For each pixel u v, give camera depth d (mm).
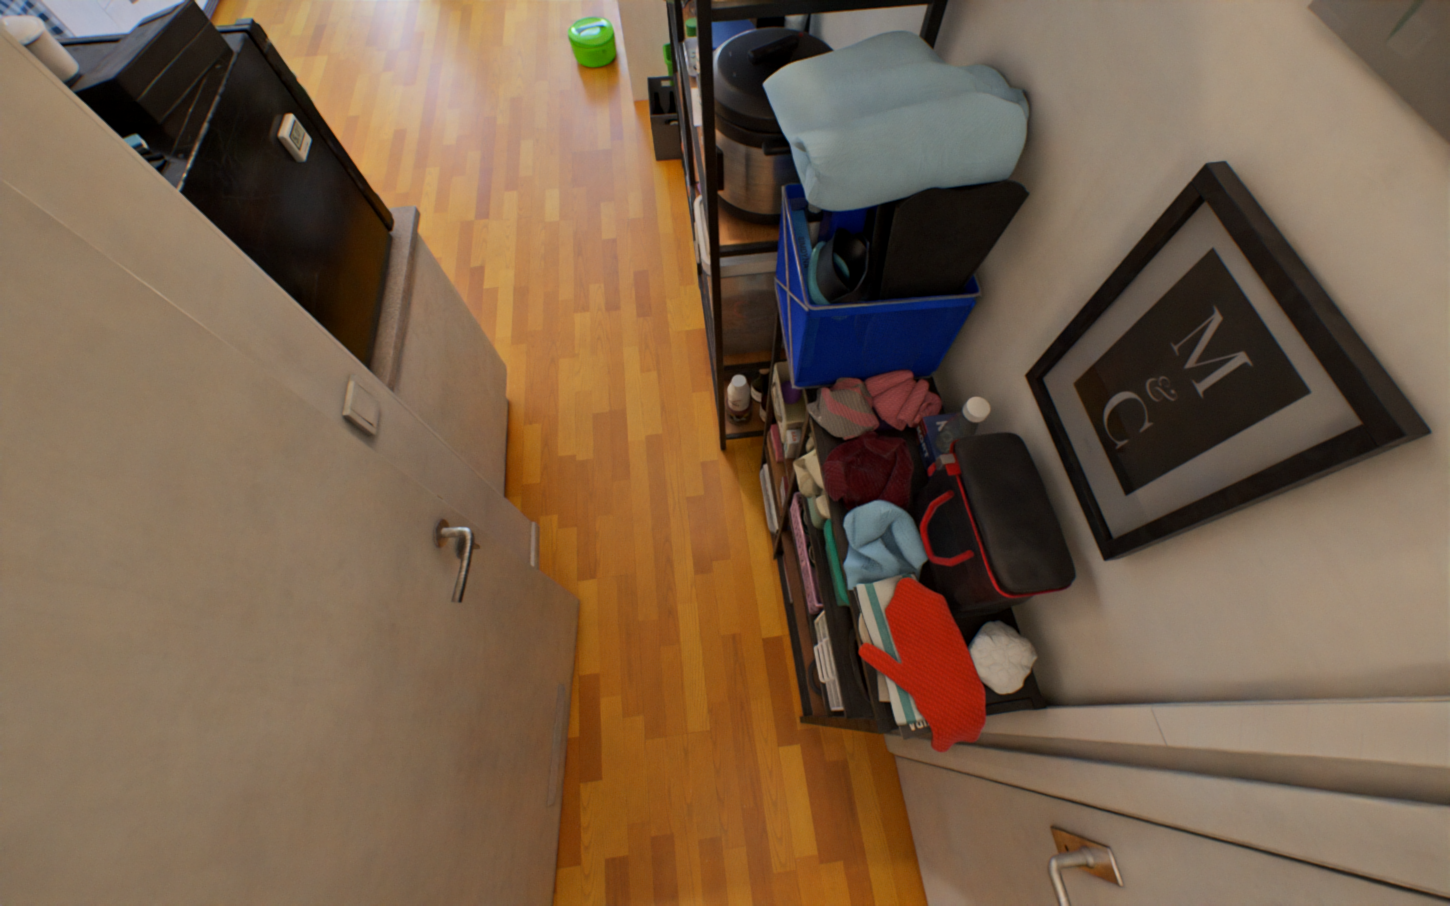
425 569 954
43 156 576
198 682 544
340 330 1165
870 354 990
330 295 1146
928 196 690
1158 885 655
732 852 1615
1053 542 697
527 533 1934
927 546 837
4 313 405
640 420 2232
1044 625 820
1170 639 591
